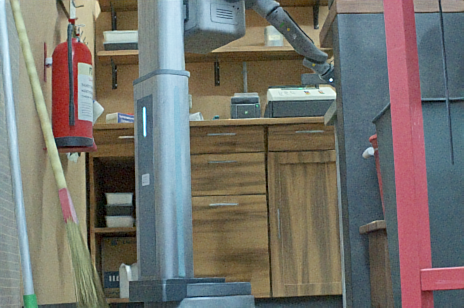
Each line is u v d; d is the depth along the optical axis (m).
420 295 1.276
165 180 2.718
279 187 4.393
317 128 4.442
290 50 4.832
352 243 2.598
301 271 4.341
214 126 4.436
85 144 3.200
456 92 2.673
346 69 2.674
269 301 4.370
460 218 2.019
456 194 2.025
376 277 2.458
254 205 4.377
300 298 4.376
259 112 4.538
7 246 2.550
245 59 4.990
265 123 4.423
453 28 2.703
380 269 2.405
